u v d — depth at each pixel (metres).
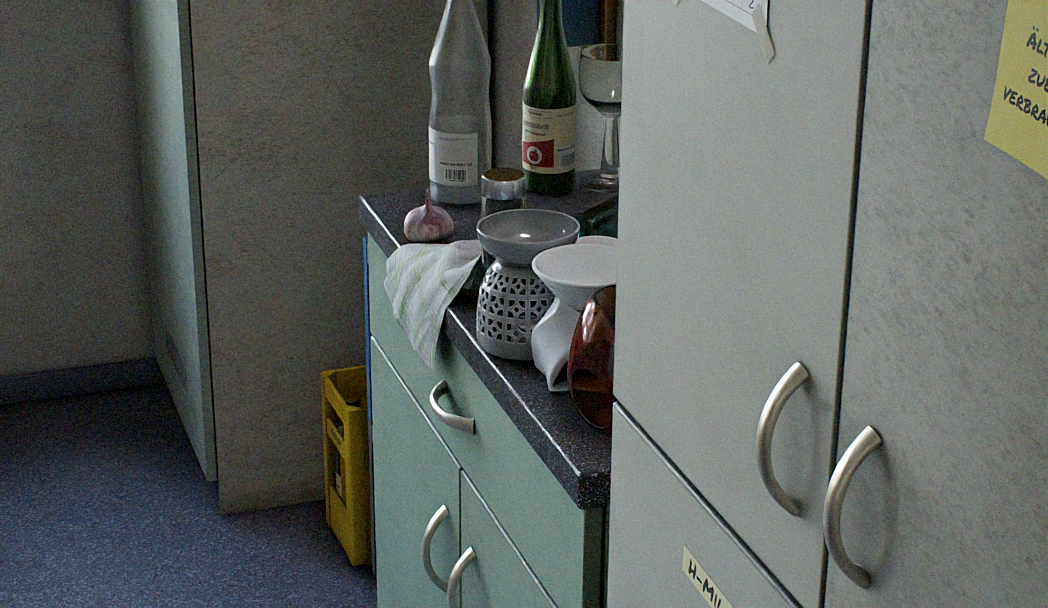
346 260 3.446
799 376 1.343
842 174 1.260
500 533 2.106
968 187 1.116
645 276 1.611
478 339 2.061
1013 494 1.109
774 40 1.330
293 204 3.374
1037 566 1.094
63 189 3.852
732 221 1.433
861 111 1.229
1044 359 1.063
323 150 3.355
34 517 3.543
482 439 2.128
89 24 3.746
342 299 3.472
